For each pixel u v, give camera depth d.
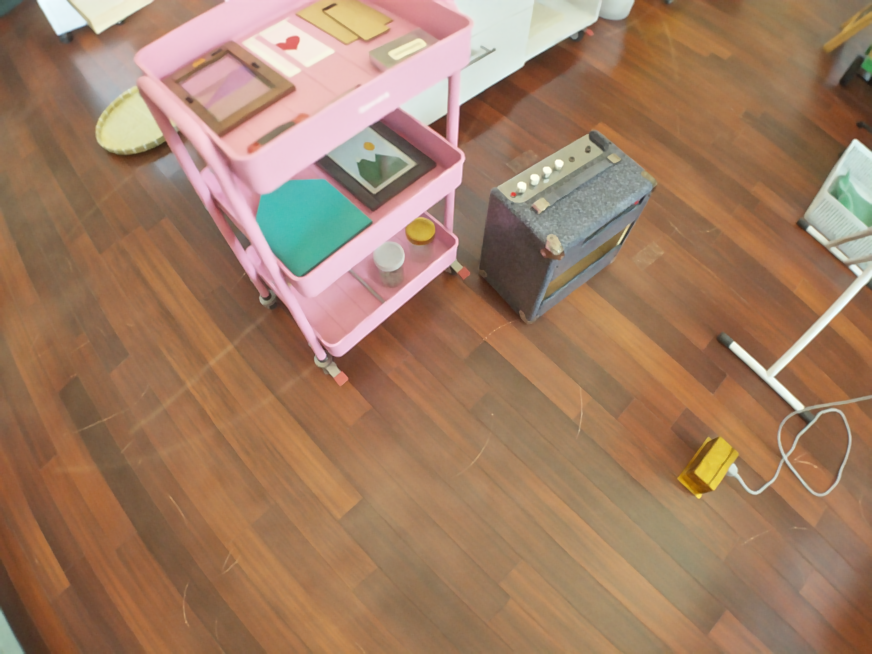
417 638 1.026
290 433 1.213
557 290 1.253
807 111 1.752
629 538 1.114
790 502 1.137
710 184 1.553
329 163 0.989
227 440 1.202
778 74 1.844
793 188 1.565
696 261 1.427
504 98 1.692
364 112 0.637
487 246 1.236
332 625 1.034
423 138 0.990
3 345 1.297
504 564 1.094
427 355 1.299
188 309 1.349
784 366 1.291
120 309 1.348
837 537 1.092
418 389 1.263
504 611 1.051
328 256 0.909
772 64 1.873
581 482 1.170
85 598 1.025
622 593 1.063
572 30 1.698
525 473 1.180
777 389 1.244
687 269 1.414
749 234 1.474
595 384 1.270
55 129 1.678
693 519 1.129
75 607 1.014
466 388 1.265
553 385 1.269
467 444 1.207
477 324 1.336
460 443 1.208
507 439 1.213
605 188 1.065
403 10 0.748
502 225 1.110
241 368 1.280
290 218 0.936
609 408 1.244
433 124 1.633
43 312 1.344
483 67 1.463
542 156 1.580
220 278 1.389
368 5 0.790
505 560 1.098
